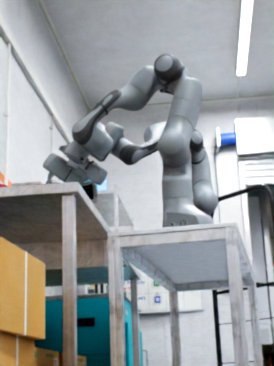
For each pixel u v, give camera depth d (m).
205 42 6.134
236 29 5.928
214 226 2.126
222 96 7.309
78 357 2.941
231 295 2.052
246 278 2.945
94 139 2.507
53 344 4.000
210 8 5.579
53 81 5.767
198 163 3.198
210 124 7.282
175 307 3.246
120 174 7.235
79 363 2.951
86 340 3.984
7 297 1.430
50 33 5.779
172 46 6.185
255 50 6.317
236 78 6.887
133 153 2.919
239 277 2.062
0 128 4.109
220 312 6.682
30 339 1.659
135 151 2.924
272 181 6.918
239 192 3.695
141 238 2.172
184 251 2.486
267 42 6.176
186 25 5.831
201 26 5.856
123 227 7.057
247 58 6.468
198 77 6.833
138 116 7.410
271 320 7.705
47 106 5.357
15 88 4.519
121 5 5.487
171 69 2.442
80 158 2.602
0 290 1.390
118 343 2.089
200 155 3.220
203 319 6.682
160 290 6.801
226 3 5.514
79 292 4.104
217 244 2.381
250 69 6.699
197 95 2.447
